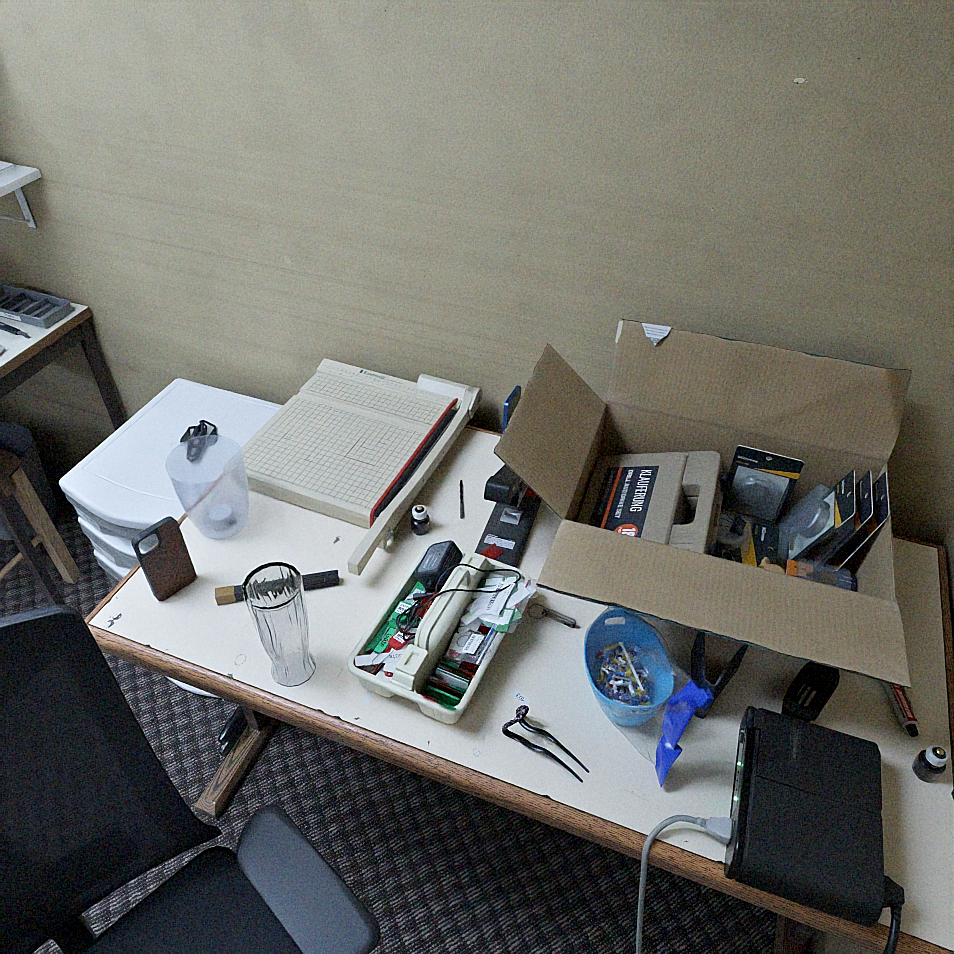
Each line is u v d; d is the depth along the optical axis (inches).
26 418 93.68
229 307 69.19
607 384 59.54
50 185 67.76
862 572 50.13
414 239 57.64
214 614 49.73
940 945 36.22
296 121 55.03
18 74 61.39
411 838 68.00
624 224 51.01
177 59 55.38
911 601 51.11
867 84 41.25
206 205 62.81
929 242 45.00
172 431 68.09
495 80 48.19
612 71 45.41
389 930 62.64
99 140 62.61
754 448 51.61
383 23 48.49
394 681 43.34
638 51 44.25
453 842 67.79
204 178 61.17
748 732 41.29
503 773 42.14
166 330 74.24
